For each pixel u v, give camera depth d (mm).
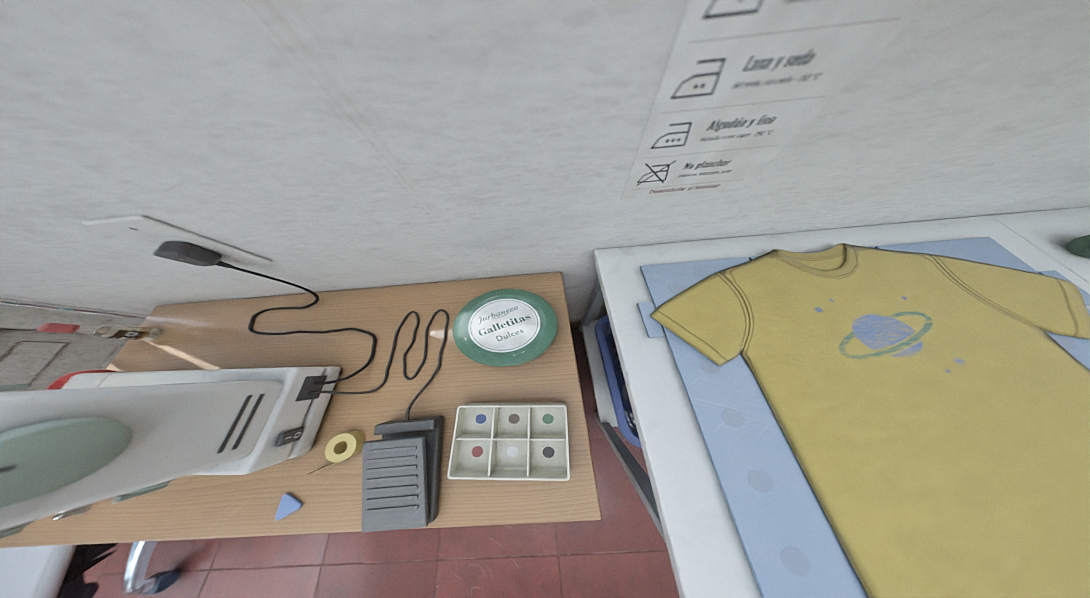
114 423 184
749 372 270
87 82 139
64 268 335
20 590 480
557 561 776
